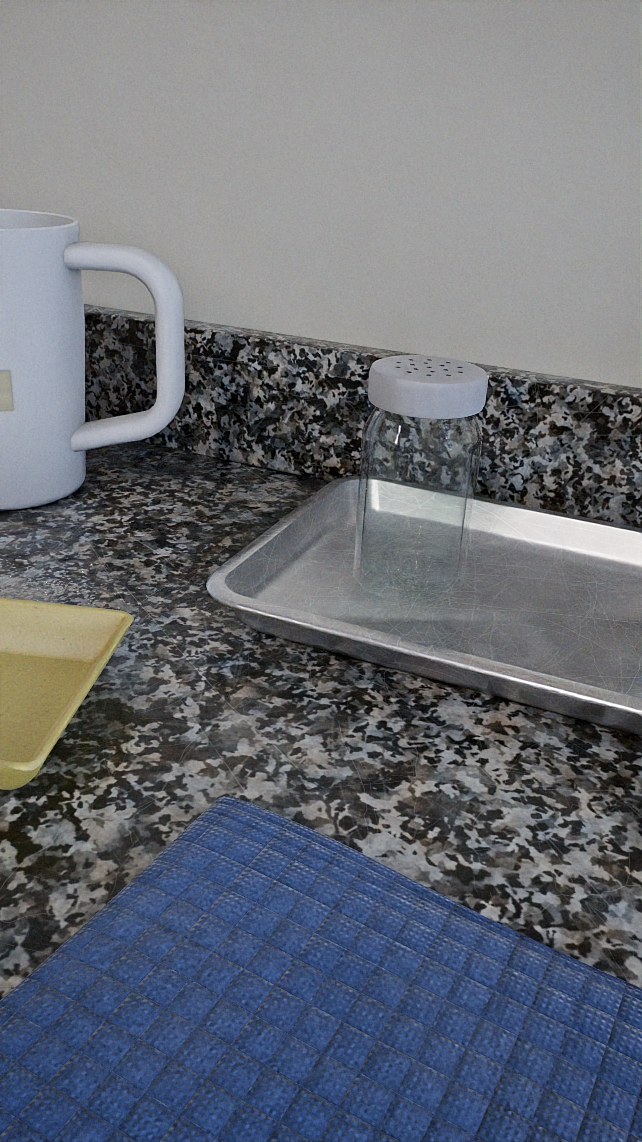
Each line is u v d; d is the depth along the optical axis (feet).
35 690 0.970
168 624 1.141
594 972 0.671
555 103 1.299
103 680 1.023
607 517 1.428
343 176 1.462
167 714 0.972
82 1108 0.555
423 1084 0.579
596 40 1.249
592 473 1.411
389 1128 0.552
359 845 0.812
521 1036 0.614
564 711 0.991
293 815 0.842
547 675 0.968
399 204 1.442
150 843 0.801
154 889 0.712
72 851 0.787
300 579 1.259
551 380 1.402
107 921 0.683
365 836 0.822
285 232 1.538
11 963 0.682
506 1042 0.609
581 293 1.381
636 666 1.099
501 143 1.348
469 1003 0.635
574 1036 0.617
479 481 1.493
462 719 0.991
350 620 1.164
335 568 1.296
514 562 1.344
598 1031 0.623
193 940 0.670
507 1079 0.585
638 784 0.908
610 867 0.803
